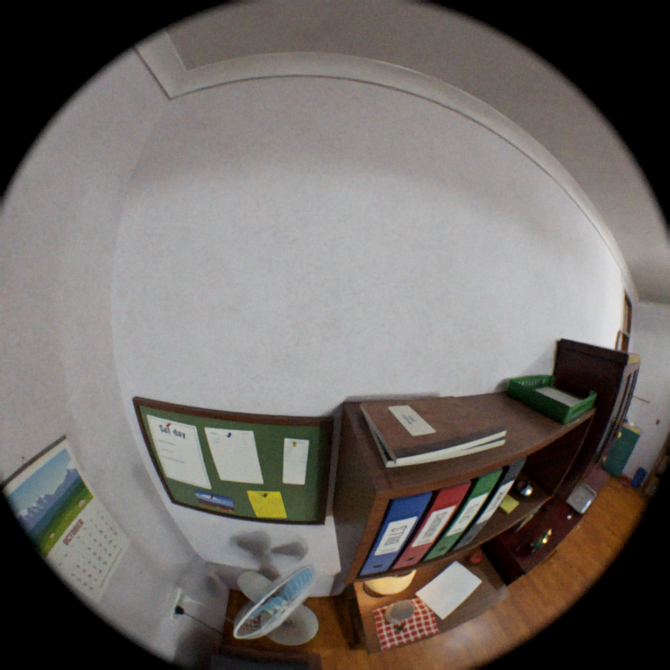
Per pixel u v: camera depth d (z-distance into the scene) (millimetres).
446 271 446
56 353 196
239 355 438
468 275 453
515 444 266
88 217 220
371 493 227
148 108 196
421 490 224
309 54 213
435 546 298
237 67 220
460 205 417
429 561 309
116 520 250
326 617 591
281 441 471
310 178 381
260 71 253
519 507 385
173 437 446
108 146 165
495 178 404
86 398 282
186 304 406
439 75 228
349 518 320
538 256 463
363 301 442
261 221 391
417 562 314
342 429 465
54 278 171
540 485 432
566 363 492
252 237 396
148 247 366
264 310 427
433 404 412
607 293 568
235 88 280
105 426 335
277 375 454
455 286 454
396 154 380
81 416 255
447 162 390
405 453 256
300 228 402
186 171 338
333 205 398
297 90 309
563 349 511
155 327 405
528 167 395
